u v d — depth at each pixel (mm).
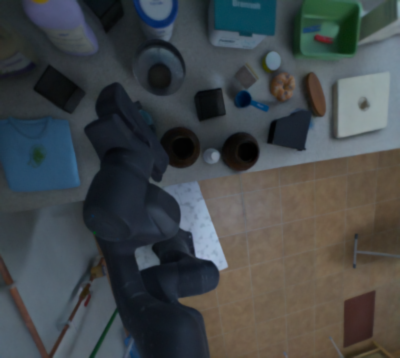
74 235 1291
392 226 2332
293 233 2067
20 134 666
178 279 689
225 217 1871
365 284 2466
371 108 888
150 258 1015
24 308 712
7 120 652
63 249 1132
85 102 690
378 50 862
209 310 2079
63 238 1155
